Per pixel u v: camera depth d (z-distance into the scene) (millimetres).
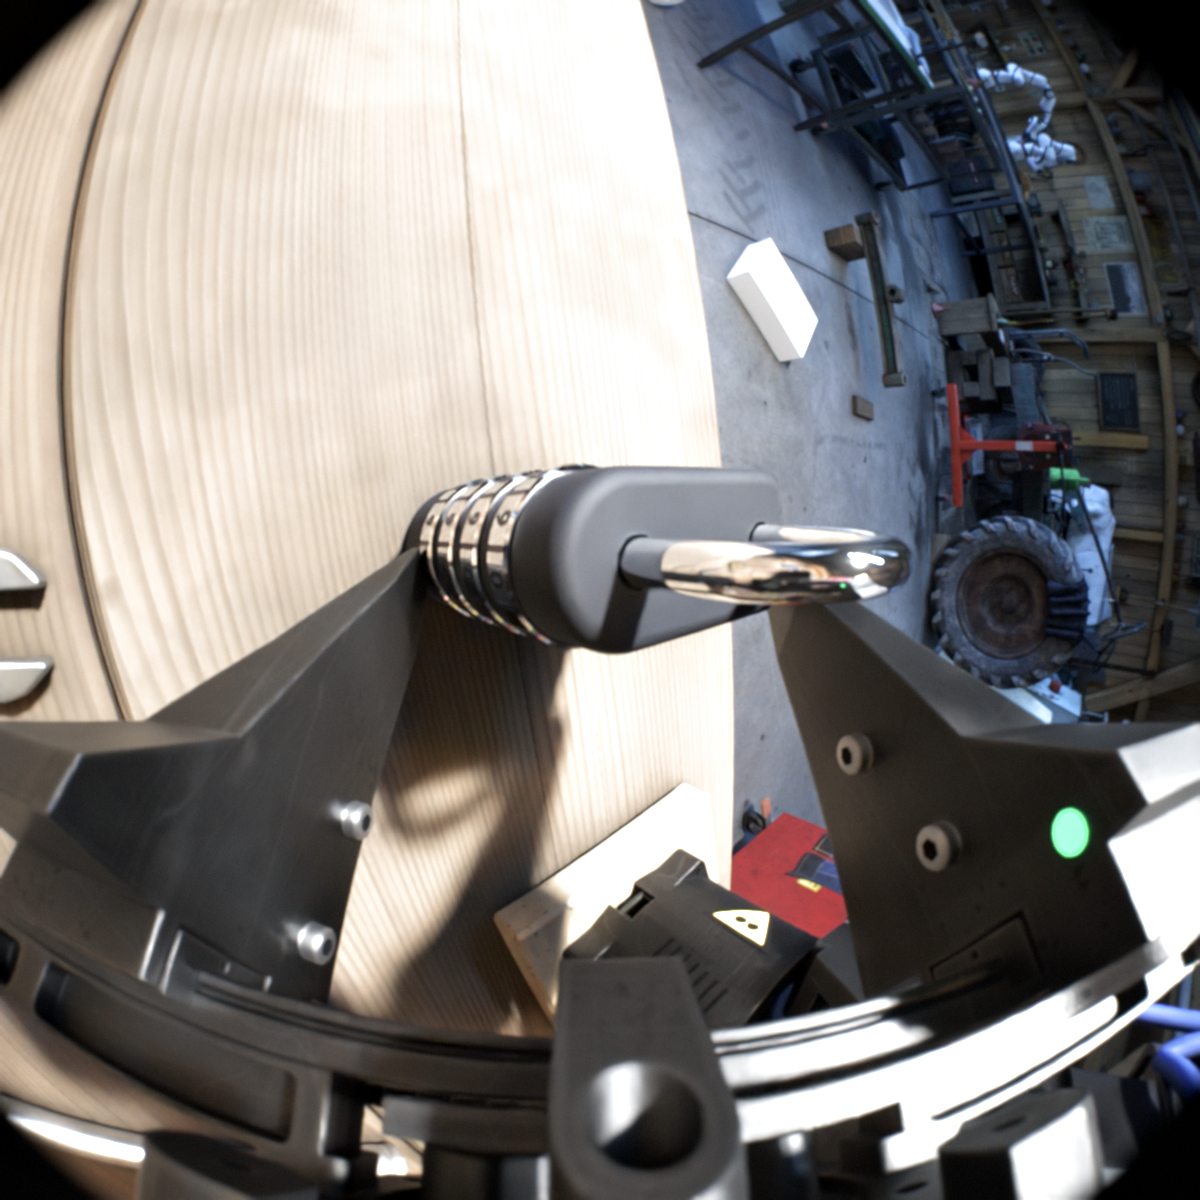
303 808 60
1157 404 3013
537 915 130
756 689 1752
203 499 83
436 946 126
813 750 84
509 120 105
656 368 150
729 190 1402
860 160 2102
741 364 1506
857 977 88
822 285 1809
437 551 94
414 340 104
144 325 68
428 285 104
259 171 73
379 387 102
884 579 53
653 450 153
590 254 129
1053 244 3339
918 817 57
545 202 118
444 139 97
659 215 143
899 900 58
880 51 1355
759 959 111
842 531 74
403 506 109
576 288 128
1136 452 3376
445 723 122
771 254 1416
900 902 58
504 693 132
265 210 77
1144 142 1733
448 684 122
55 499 63
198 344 76
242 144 68
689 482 76
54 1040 51
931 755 55
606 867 145
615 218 133
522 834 140
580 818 153
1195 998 1156
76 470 65
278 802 55
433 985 126
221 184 69
